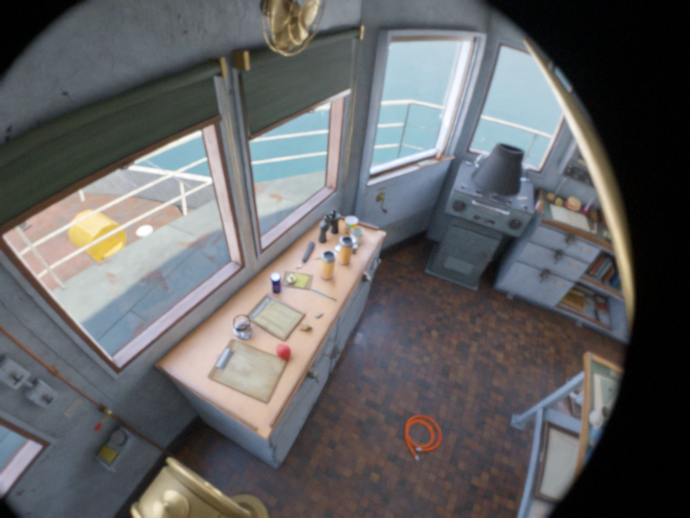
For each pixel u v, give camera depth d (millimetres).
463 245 2582
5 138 615
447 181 2770
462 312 2643
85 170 790
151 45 778
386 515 1695
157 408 1642
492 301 2705
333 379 2297
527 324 2518
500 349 2380
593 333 2397
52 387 1022
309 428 2070
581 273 2147
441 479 1801
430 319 2612
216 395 1337
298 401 1534
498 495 1694
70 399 1113
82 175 790
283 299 1679
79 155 758
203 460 1954
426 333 2522
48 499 1138
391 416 2094
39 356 940
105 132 783
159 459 1862
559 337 2407
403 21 1532
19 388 904
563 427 1630
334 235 2019
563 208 2145
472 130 2353
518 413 2027
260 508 1735
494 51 1879
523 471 1766
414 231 3140
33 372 936
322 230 1893
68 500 1255
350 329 2324
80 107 722
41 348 938
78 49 642
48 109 664
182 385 1506
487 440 1930
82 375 1130
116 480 1549
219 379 1382
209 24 873
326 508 1743
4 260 733
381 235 1960
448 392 2179
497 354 2352
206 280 1582
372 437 2009
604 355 2239
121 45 718
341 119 1741
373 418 2092
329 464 1912
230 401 1317
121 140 830
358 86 1707
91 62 685
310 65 1287
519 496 1667
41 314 895
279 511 1744
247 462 1940
